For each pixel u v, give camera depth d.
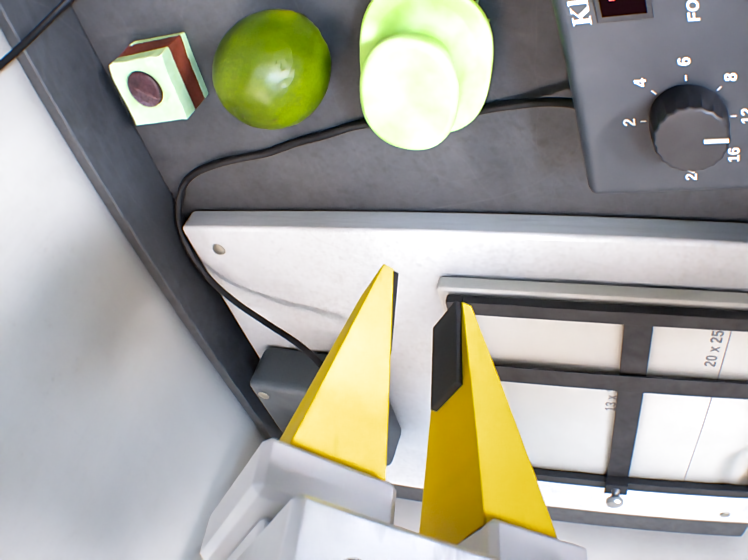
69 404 0.471
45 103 0.423
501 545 0.113
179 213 0.548
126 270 0.528
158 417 0.574
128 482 0.535
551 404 0.551
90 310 0.490
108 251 0.506
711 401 0.482
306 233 0.502
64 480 0.464
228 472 0.684
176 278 0.567
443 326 0.183
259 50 0.342
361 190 0.485
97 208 0.491
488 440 0.141
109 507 0.512
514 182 0.435
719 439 0.518
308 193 0.504
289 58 0.346
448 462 0.147
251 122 0.369
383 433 0.127
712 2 0.239
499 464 0.137
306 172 0.487
